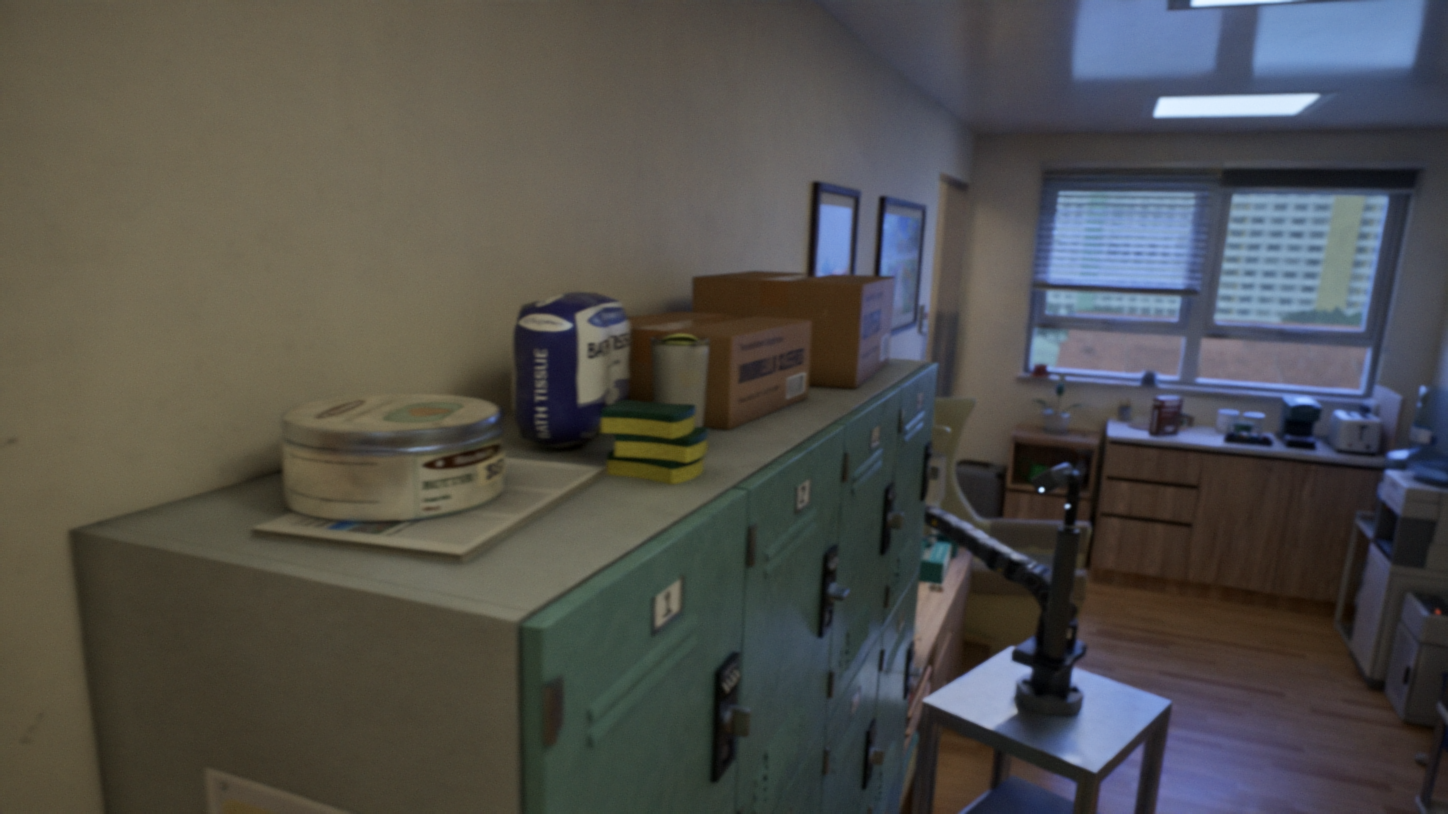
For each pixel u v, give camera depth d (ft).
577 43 4.529
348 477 2.511
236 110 2.838
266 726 2.365
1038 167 16.659
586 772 2.248
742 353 4.025
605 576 2.288
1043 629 7.689
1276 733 11.230
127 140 2.538
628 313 5.348
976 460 18.103
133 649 2.504
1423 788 9.053
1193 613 14.844
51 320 2.410
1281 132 15.204
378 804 2.268
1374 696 12.246
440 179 3.730
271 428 3.103
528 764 2.073
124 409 2.622
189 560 2.350
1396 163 14.549
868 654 5.401
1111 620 14.467
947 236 17.286
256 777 2.419
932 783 8.005
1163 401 15.220
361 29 3.257
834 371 5.220
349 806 2.308
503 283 4.203
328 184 3.204
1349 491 14.308
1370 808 9.772
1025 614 11.363
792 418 4.320
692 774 2.928
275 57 2.944
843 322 5.148
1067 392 17.231
